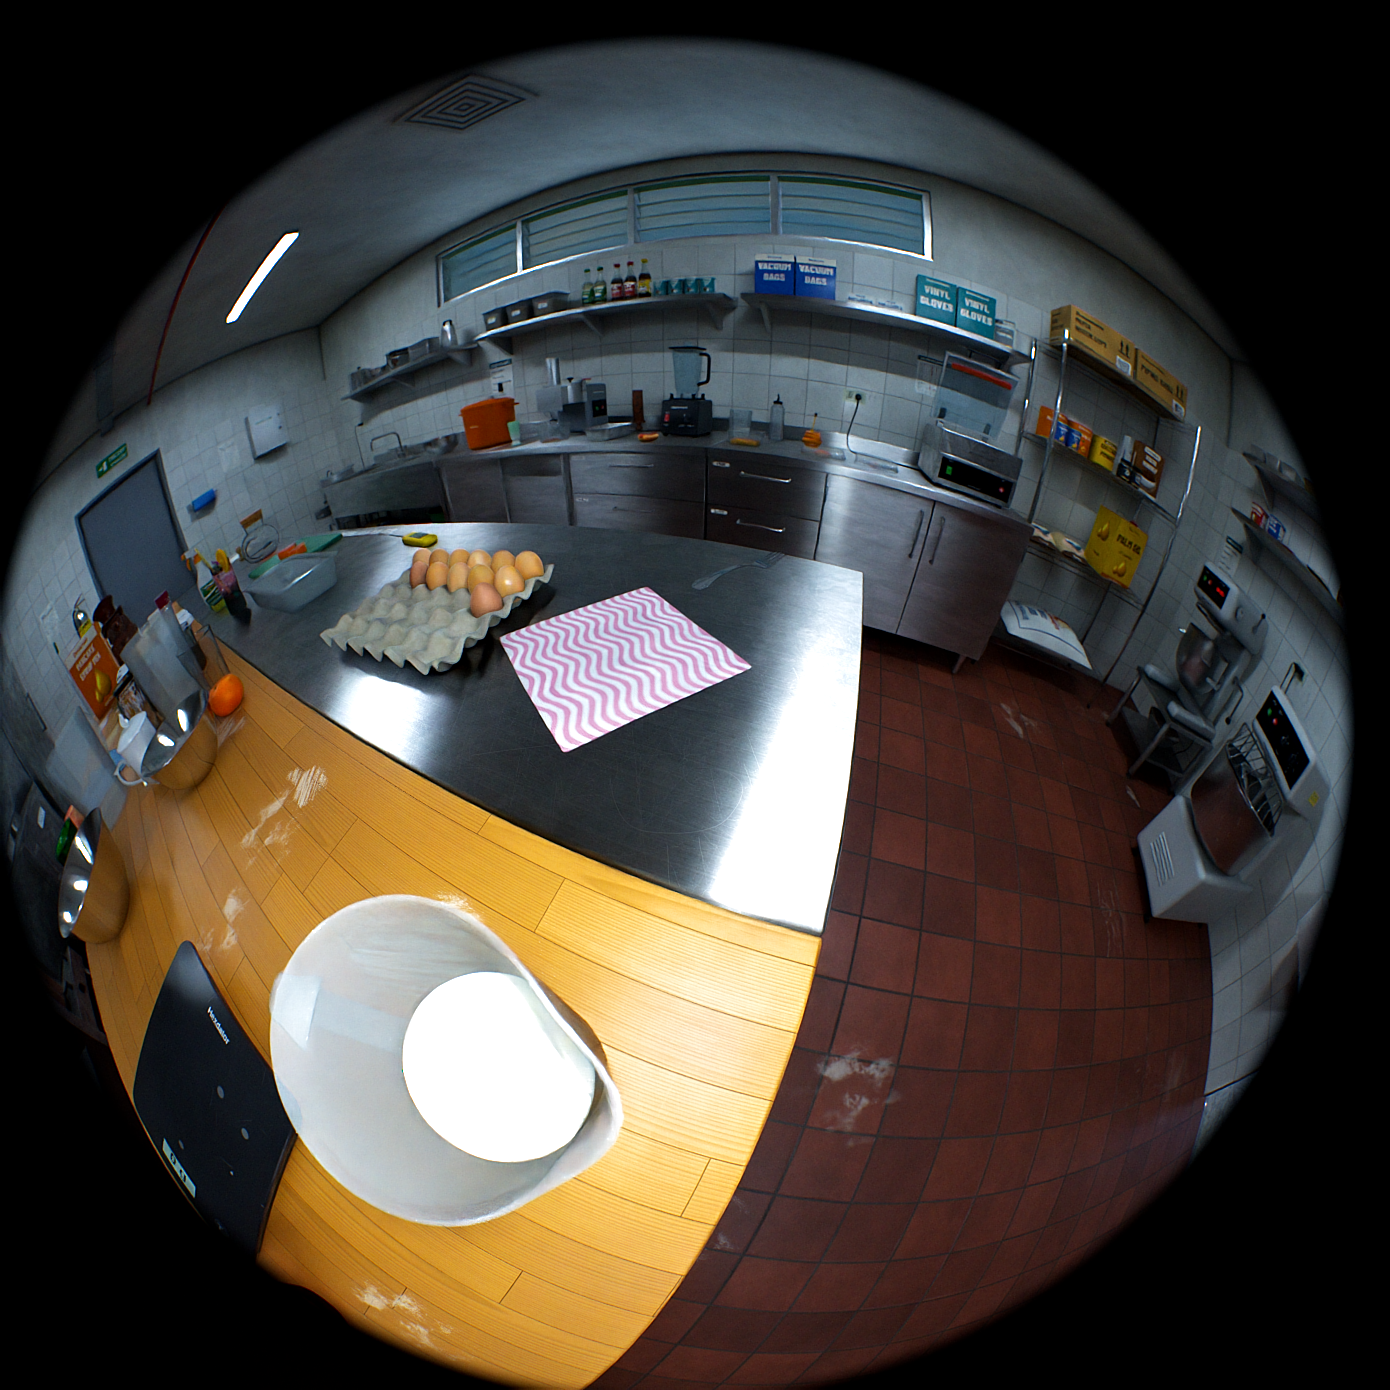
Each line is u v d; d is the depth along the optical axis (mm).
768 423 1834
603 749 357
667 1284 73
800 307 1261
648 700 398
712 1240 414
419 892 257
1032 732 1503
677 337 1645
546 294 1456
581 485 1831
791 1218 444
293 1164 75
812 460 1381
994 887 1027
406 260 1343
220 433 1502
